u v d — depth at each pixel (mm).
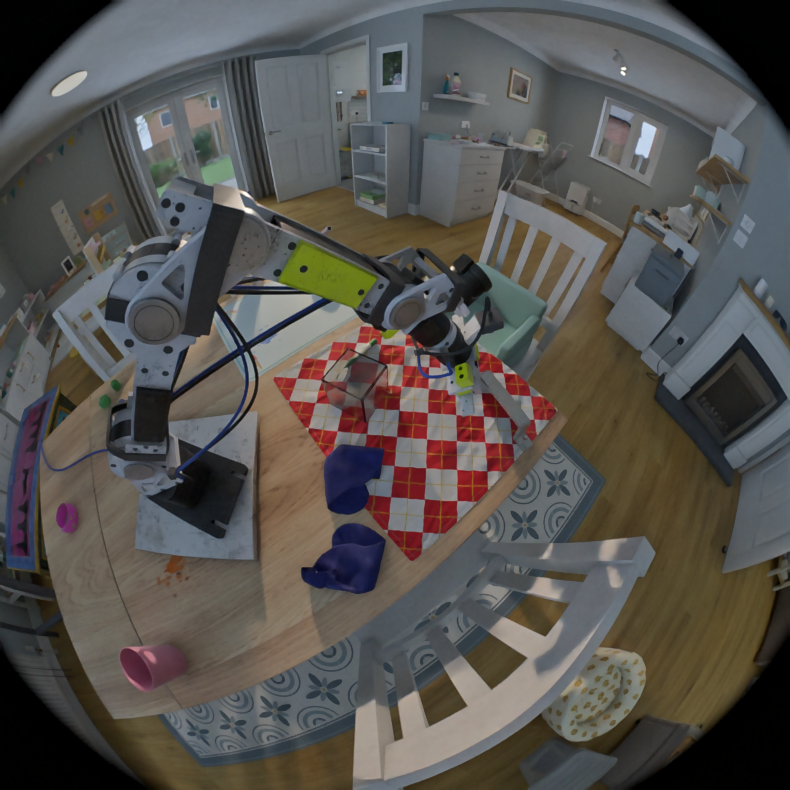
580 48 923
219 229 135
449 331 386
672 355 1328
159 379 196
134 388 184
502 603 827
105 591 241
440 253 2193
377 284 252
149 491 281
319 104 2330
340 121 3103
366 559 336
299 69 1797
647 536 891
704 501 913
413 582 327
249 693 557
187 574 305
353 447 435
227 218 133
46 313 1620
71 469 367
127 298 134
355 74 2596
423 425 468
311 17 1010
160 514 341
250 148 2630
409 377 525
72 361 1562
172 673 167
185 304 161
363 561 333
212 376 527
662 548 833
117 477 380
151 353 175
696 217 1648
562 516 1016
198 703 165
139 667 145
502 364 544
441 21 985
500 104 2059
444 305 316
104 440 423
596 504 1030
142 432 215
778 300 429
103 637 177
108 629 194
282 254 183
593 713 343
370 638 469
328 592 316
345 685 637
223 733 372
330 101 2381
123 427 234
